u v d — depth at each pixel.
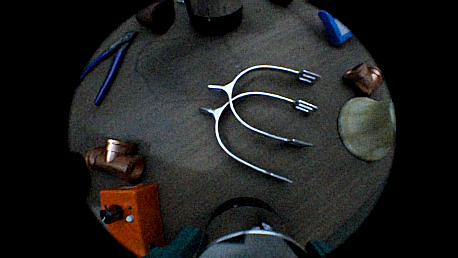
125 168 0.114
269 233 0.068
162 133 0.147
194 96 0.154
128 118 0.151
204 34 0.170
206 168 0.140
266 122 0.148
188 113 0.151
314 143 0.143
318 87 0.155
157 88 0.157
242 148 0.143
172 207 0.133
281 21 0.174
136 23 0.179
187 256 0.071
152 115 0.151
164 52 0.166
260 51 0.164
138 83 0.159
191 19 0.155
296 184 0.136
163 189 0.137
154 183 0.133
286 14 0.177
